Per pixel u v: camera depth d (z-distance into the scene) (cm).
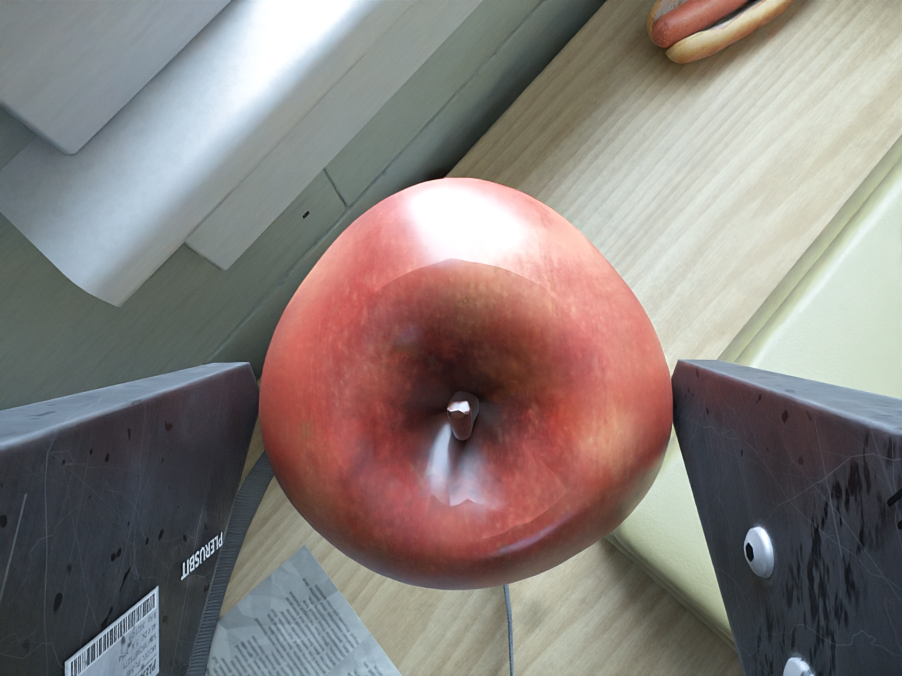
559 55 43.6
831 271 27.9
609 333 9.2
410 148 41.2
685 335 38.2
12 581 5.3
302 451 9.3
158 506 7.9
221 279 34.3
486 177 42.0
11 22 16.5
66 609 6.1
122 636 7.0
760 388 7.9
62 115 19.2
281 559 37.5
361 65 29.0
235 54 20.9
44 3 16.8
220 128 20.4
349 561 37.1
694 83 42.1
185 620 8.6
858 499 6.0
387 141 38.4
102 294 20.4
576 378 9.0
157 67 20.6
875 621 5.8
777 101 41.2
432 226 9.3
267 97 20.7
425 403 9.7
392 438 9.5
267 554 37.6
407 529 9.2
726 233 39.4
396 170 41.6
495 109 47.5
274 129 21.6
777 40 42.2
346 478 9.1
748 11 39.5
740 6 42.6
